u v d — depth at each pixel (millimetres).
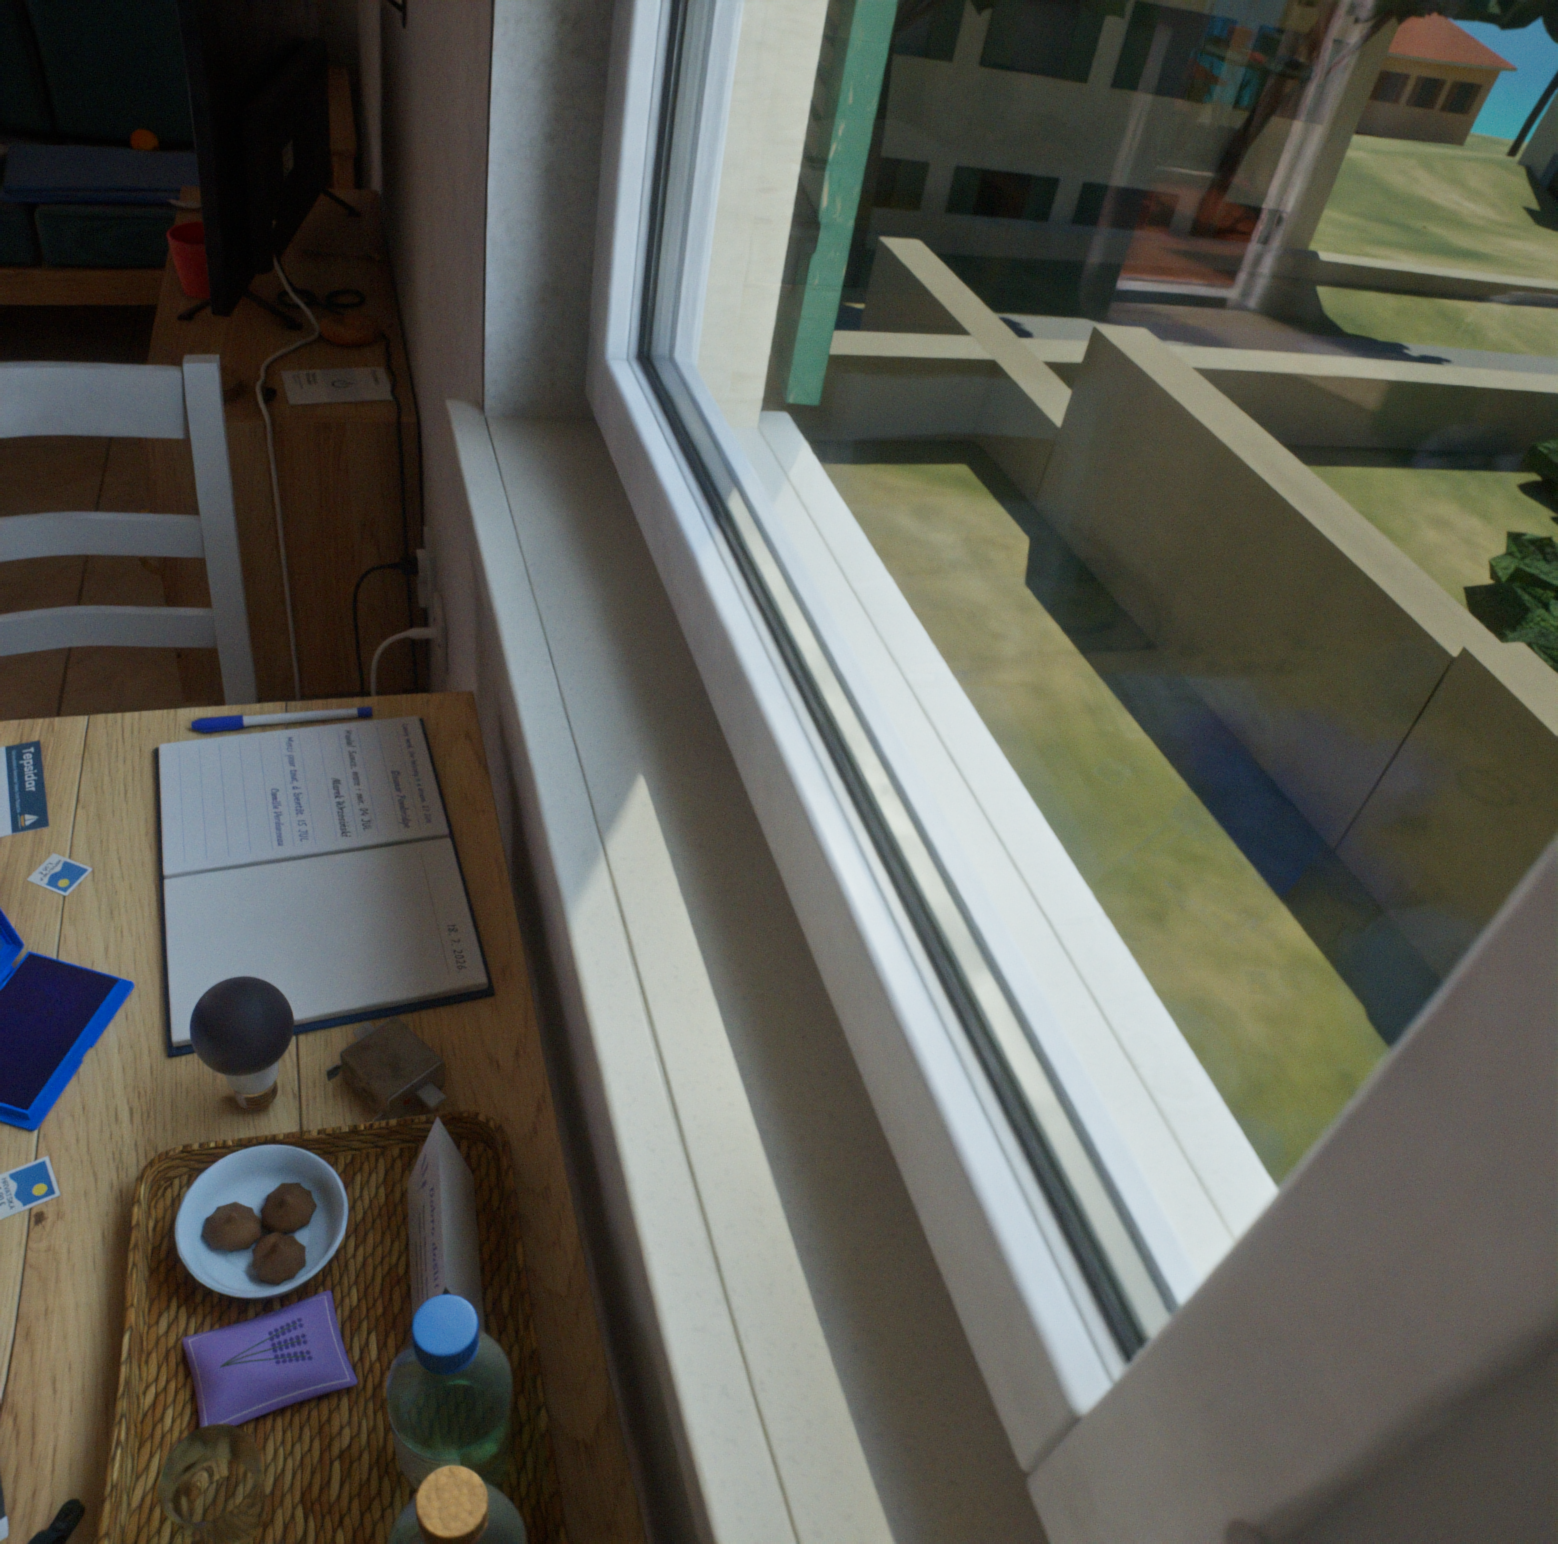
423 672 2022
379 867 928
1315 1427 287
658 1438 680
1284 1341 297
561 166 928
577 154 925
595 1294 854
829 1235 540
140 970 836
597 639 837
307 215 2258
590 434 1052
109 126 2950
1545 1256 224
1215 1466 326
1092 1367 411
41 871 882
